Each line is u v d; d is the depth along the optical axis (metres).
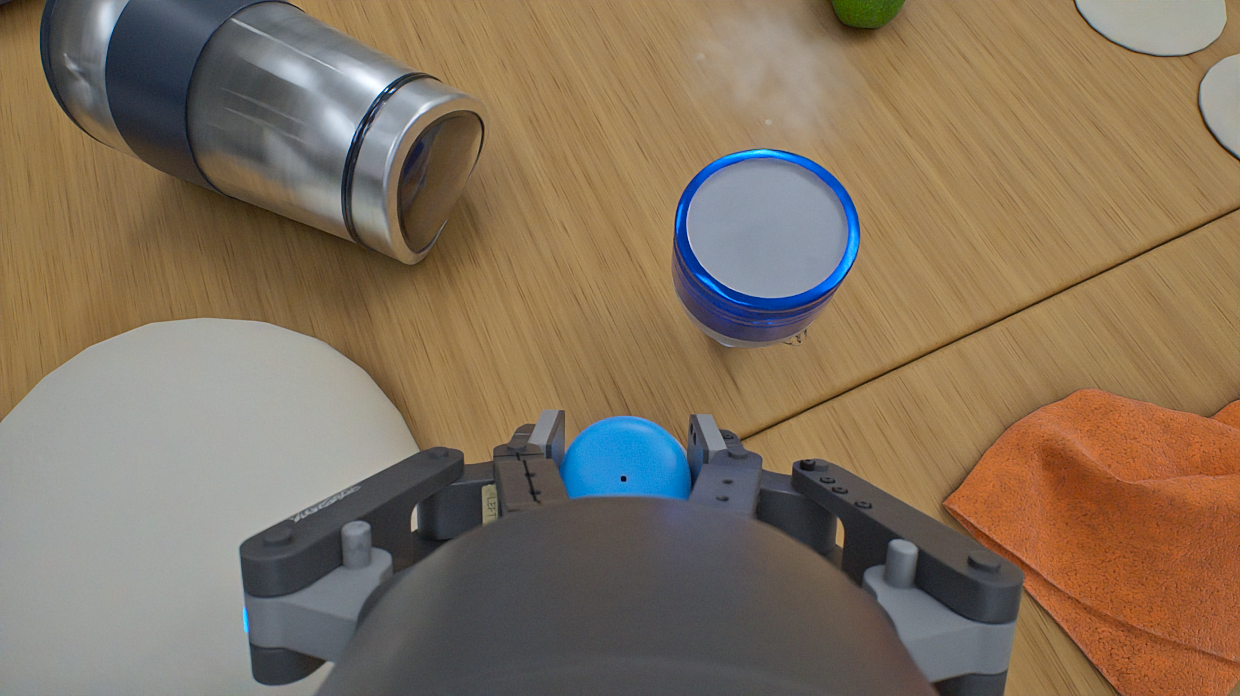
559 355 0.309
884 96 0.347
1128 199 0.320
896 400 0.293
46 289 0.336
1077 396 0.277
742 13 0.372
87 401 0.226
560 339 0.311
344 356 0.291
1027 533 0.263
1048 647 0.256
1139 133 0.332
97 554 0.202
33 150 0.368
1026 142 0.333
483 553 0.063
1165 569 0.247
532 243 0.329
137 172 0.358
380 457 0.249
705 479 0.130
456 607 0.054
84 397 0.227
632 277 0.320
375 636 0.058
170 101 0.262
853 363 0.299
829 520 0.149
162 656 0.197
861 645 0.053
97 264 0.340
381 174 0.257
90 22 0.261
